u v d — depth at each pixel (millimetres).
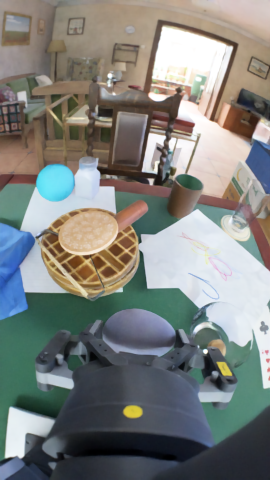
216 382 114
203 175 2128
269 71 2790
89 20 2193
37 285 316
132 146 833
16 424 161
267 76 2917
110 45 2769
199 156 2470
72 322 291
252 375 266
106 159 1552
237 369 273
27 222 397
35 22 1617
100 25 2331
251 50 2477
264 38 1986
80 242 303
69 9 1864
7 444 135
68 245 300
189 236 443
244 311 345
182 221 469
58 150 1467
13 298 288
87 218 341
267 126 2865
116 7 1958
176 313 328
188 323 319
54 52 2721
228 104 3552
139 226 440
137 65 3188
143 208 371
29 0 1016
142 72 3327
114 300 326
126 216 350
